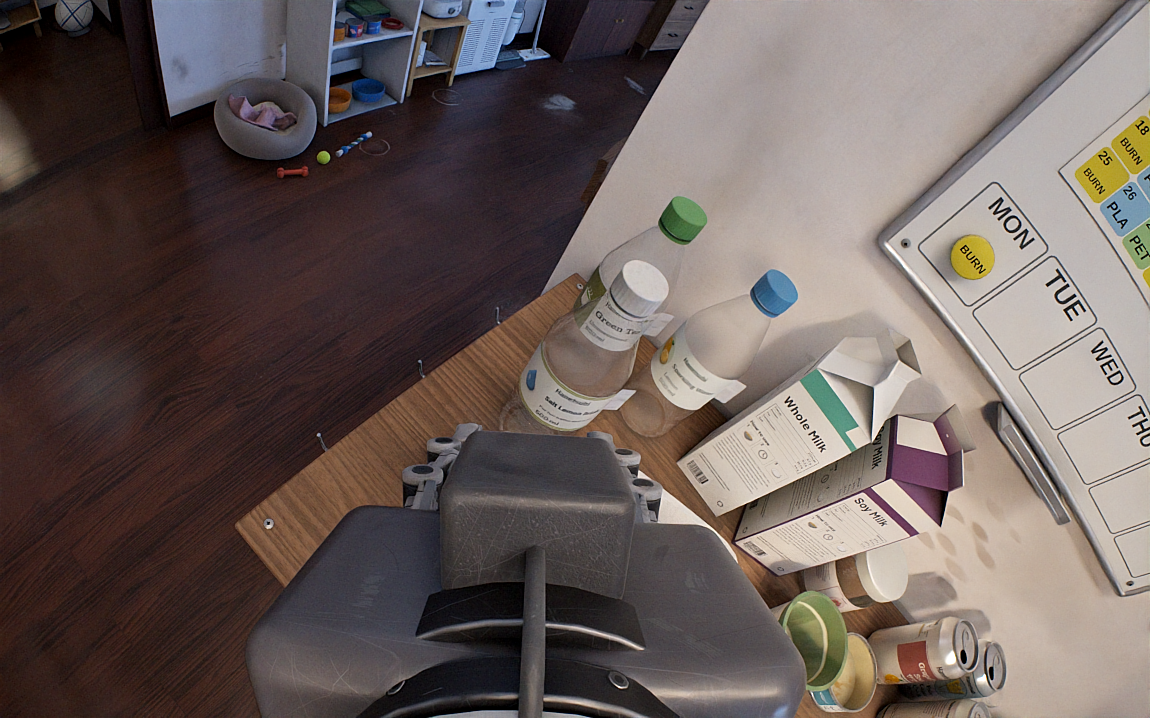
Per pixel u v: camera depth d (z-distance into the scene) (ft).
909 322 1.190
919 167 0.949
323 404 4.213
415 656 0.221
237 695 2.997
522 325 1.650
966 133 0.827
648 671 0.223
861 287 1.234
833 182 1.119
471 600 0.248
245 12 4.359
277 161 5.191
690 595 0.284
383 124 6.083
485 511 0.252
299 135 5.077
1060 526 1.119
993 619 1.463
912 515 1.074
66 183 4.024
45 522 2.869
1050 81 0.616
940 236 0.985
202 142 4.929
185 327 3.996
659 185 1.462
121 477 3.280
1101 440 0.903
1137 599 0.985
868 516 1.160
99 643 2.722
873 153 1.005
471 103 6.965
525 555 0.258
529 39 8.699
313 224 4.982
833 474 1.277
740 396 1.756
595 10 7.832
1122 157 0.587
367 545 0.314
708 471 1.533
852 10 0.824
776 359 1.566
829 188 1.135
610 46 9.280
